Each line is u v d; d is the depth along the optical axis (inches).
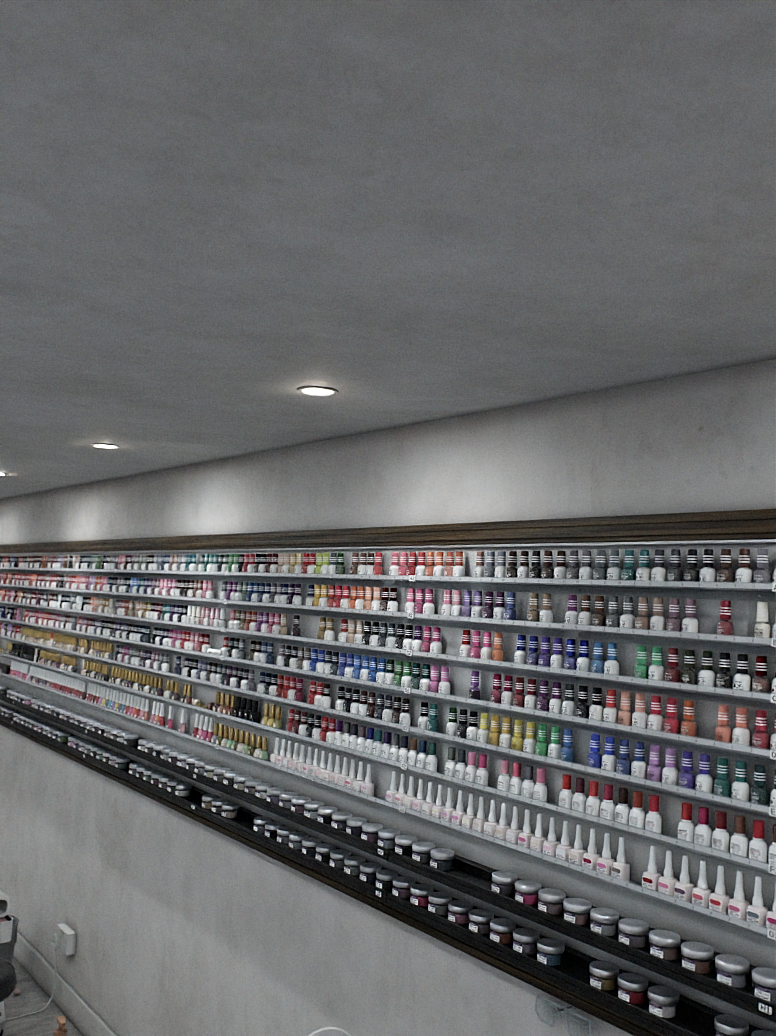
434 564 96.80
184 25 31.16
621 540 77.40
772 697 64.31
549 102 34.91
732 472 70.82
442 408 92.71
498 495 90.64
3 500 225.33
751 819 66.90
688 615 70.89
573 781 79.95
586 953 77.34
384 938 98.55
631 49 31.34
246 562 125.74
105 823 159.70
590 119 35.99
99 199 45.73
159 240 50.83
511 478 89.43
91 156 41.13
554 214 44.99
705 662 69.45
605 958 75.81
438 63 32.69
